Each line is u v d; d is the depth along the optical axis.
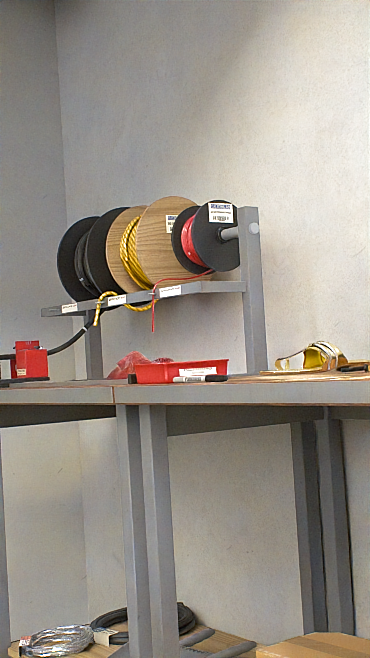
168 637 1.925
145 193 2.879
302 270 2.328
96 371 2.806
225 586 2.618
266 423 2.110
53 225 3.249
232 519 2.583
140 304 2.650
